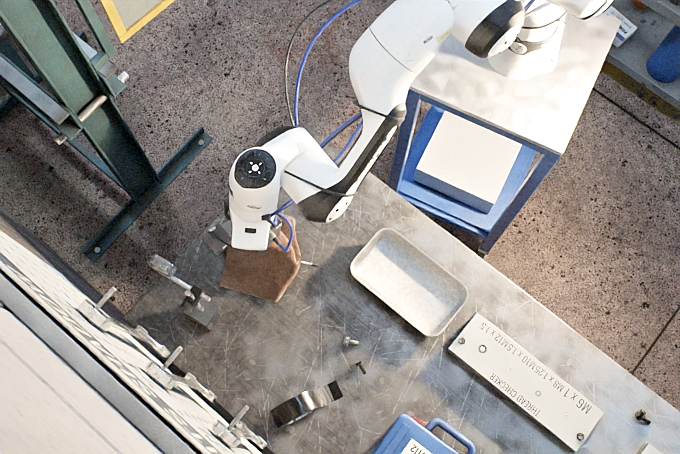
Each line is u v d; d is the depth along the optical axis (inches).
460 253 65.45
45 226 103.58
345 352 62.96
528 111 68.30
